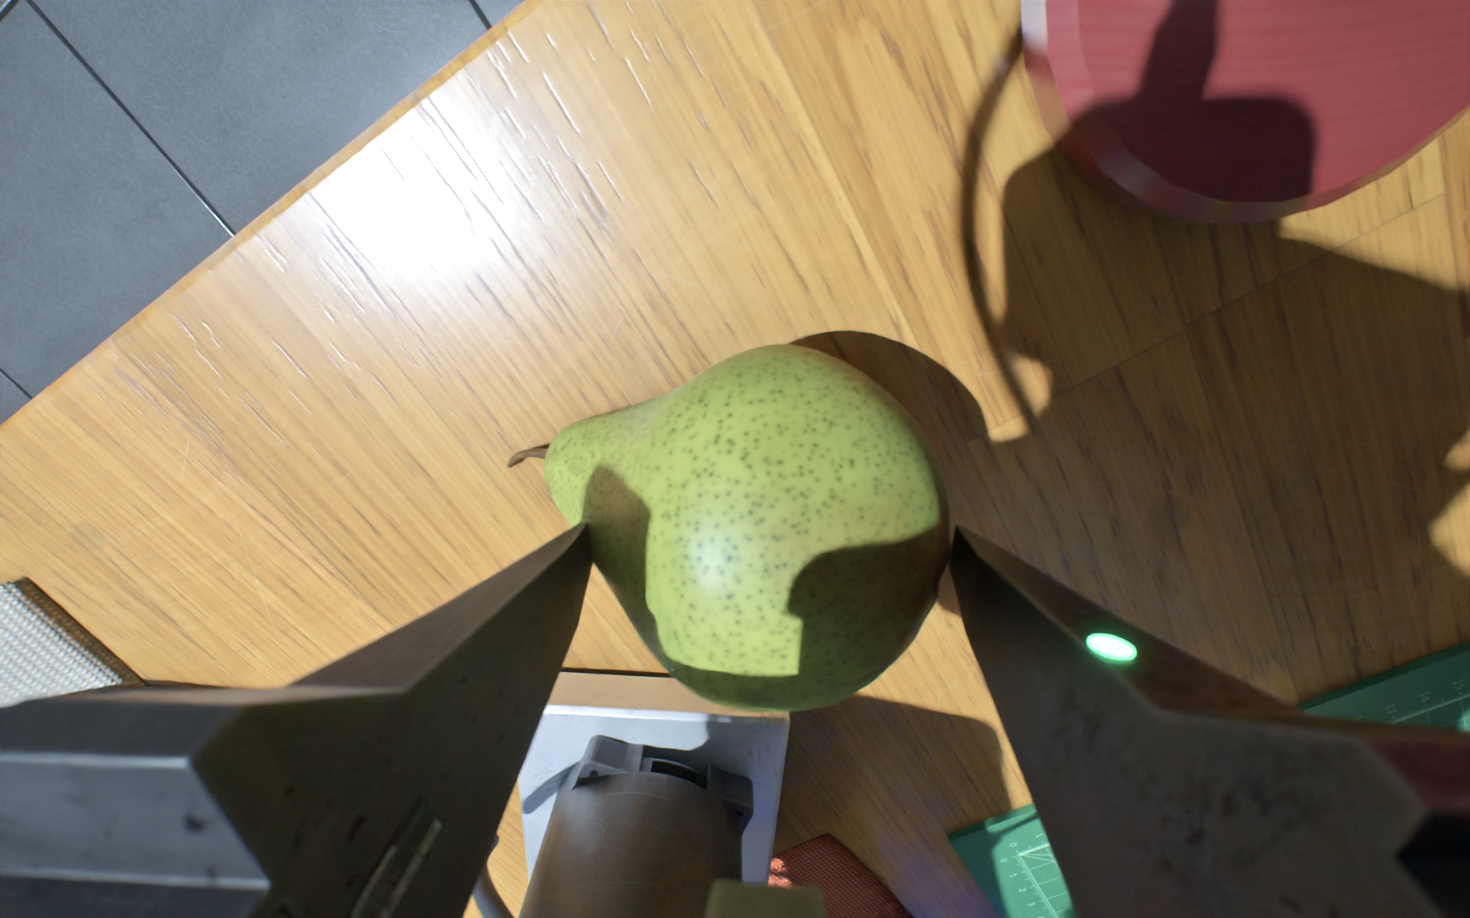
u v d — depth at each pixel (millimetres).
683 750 183
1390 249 143
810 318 151
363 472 168
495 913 133
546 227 143
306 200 141
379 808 70
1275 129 117
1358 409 159
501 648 93
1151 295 148
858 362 155
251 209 834
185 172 816
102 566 181
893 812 219
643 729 180
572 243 144
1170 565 178
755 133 135
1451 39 111
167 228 844
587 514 128
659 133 135
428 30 751
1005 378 156
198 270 148
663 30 128
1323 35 110
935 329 152
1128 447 163
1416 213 140
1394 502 169
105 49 762
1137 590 181
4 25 753
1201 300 148
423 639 84
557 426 163
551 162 138
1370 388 156
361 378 158
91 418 163
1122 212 141
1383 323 150
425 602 185
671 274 147
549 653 109
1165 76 114
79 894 56
